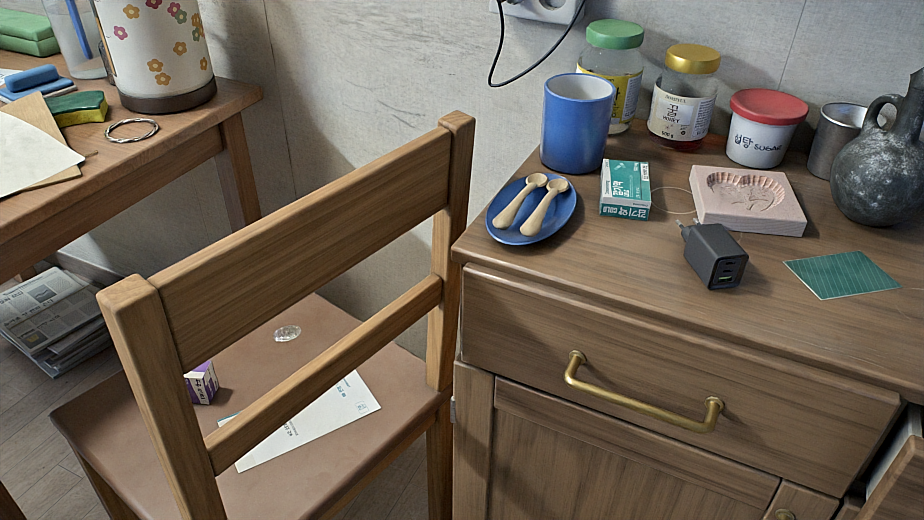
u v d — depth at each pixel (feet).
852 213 2.208
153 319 1.605
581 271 2.039
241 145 3.847
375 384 3.222
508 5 2.806
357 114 3.662
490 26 3.032
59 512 4.234
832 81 2.535
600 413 2.197
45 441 4.668
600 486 2.422
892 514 1.694
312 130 3.878
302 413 3.063
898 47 2.381
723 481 2.104
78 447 2.929
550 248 2.132
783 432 1.892
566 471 2.463
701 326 1.867
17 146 3.014
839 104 2.500
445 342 2.982
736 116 2.524
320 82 3.655
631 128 2.833
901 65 2.407
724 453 2.037
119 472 2.811
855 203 2.164
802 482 1.962
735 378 1.864
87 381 5.117
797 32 2.497
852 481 1.882
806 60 2.535
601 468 2.365
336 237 2.054
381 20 3.269
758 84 2.658
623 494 2.389
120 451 2.896
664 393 2.012
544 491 2.593
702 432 1.860
